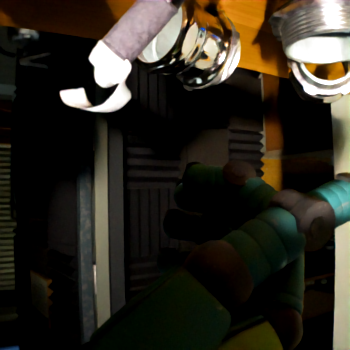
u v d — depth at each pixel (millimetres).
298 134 1880
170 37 269
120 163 1501
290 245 113
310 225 115
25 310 2020
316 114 1779
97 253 1452
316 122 1779
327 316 2317
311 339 2244
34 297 1840
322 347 2260
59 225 1522
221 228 181
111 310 1454
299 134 1875
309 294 2246
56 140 1585
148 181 1685
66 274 1447
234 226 170
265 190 149
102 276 1457
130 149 1654
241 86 2020
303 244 115
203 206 172
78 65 1466
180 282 105
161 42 265
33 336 1898
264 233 112
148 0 100
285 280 122
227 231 181
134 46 106
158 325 98
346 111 511
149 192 1706
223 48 243
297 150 1866
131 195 1665
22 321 2096
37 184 1815
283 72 407
